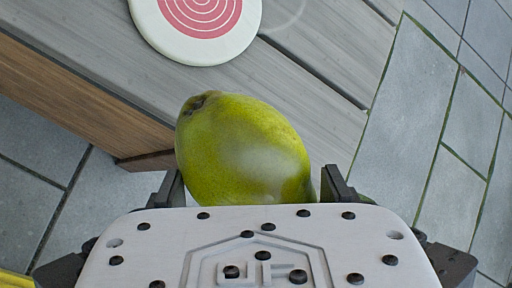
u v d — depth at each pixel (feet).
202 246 0.411
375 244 0.407
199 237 0.426
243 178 0.614
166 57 1.009
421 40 4.437
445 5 4.685
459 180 4.566
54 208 2.770
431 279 0.358
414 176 4.246
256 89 1.110
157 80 0.996
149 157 2.162
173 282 0.358
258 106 0.662
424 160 4.327
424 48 4.449
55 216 2.783
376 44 1.308
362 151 3.955
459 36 4.774
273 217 0.460
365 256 0.387
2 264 2.588
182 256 0.395
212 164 0.619
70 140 2.843
